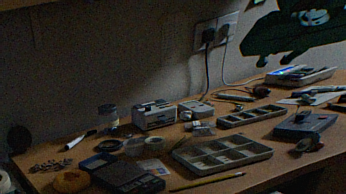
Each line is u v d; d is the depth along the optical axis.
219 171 0.736
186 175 0.742
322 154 0.732
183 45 1.121
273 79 1.148
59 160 0.913
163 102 1.014
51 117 1.040
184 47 1.126
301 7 0.720
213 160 0.763
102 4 0.951
